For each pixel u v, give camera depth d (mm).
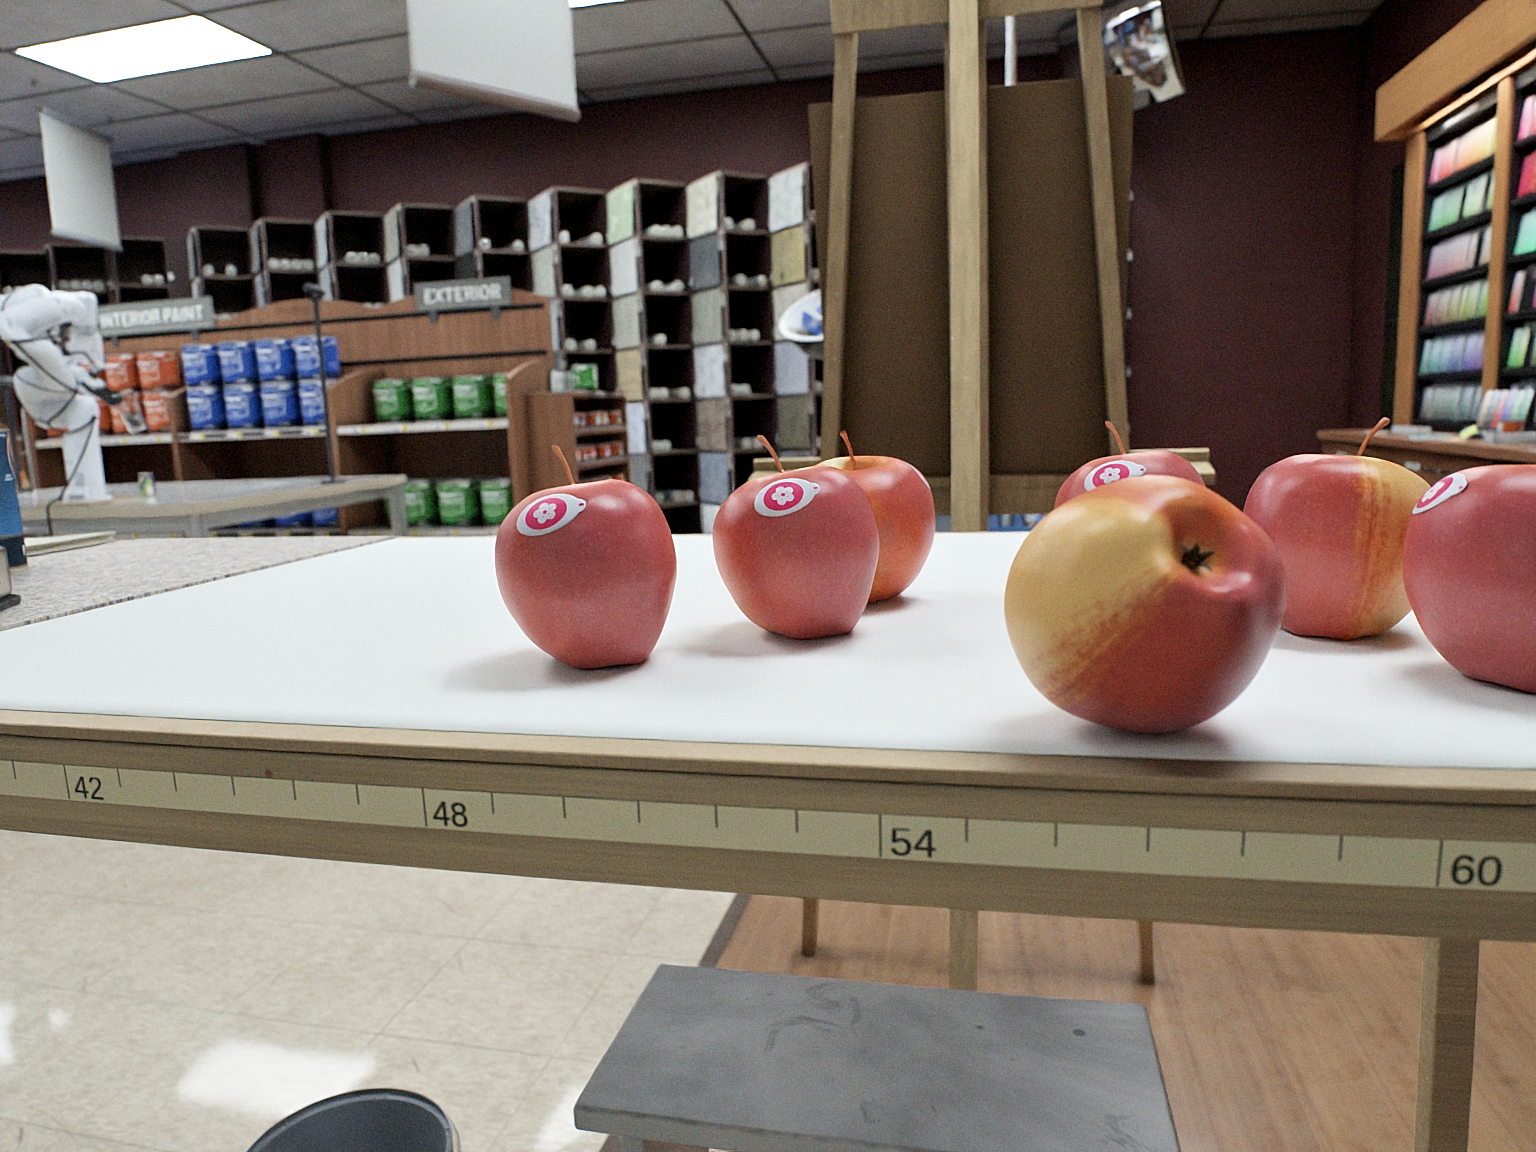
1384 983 1620
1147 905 287
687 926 1912
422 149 6731
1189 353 5889
